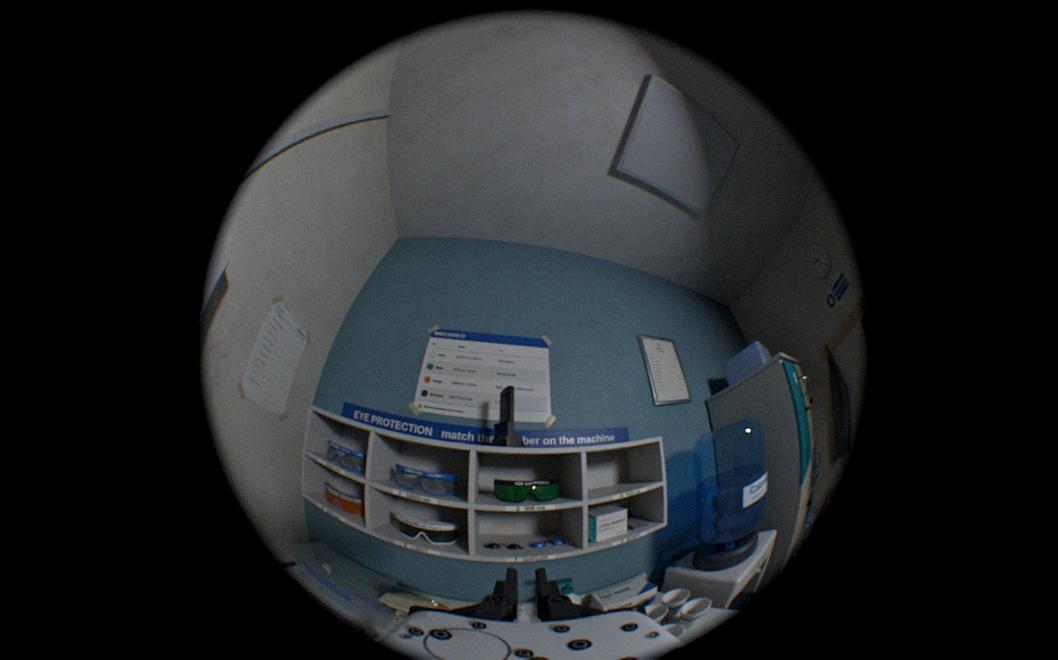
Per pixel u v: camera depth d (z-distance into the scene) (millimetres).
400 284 766
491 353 682
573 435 574
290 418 289
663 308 1032
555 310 840
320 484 248
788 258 602
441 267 860
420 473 338
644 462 479
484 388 615
